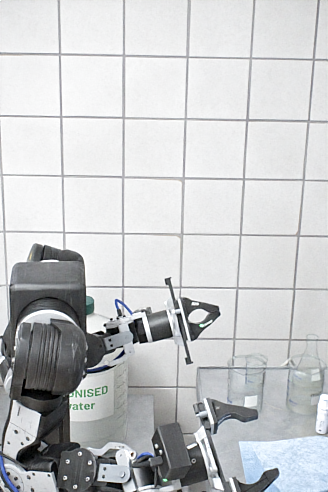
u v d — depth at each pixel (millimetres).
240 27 2016
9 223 2178
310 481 1428
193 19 2006
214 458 1268
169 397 2375
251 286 2259
